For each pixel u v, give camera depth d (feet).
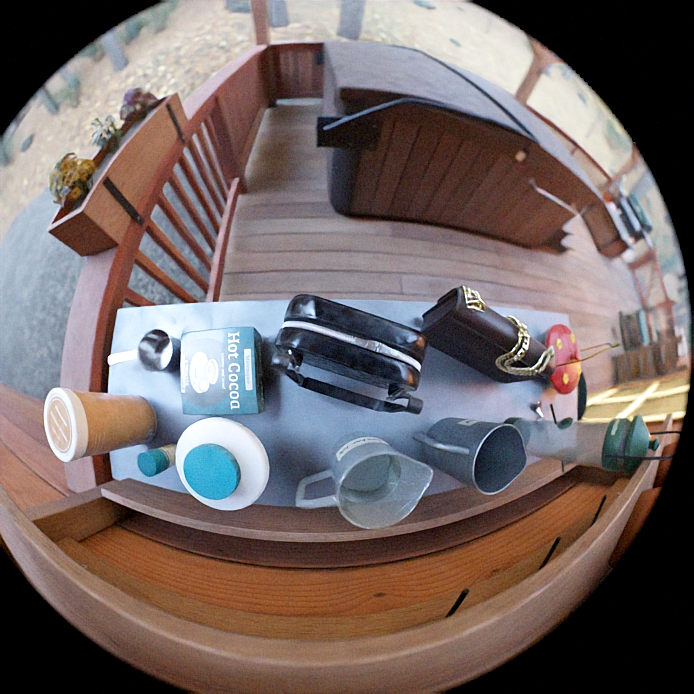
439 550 0.874
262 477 0.808
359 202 4.321
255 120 5.188
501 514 1.025
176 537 0.966
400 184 3.715
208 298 3.854
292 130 5.794
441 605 0.416
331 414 1.266
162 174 1.911
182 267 3.062
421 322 1.380
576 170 1.920
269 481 1.181
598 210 4.463
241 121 4.182
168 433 1.224
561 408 1.242
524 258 4.855
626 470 0.243
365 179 3.686
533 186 2.778
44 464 1.069
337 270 4.618
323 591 0.678
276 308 1.391
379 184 3.780
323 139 2.786
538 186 2.715
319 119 2.416
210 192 3.619
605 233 4.498
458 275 4.645
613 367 4.160
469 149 2.559
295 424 1.254
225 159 3.909
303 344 0.906
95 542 0.589
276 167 5.314
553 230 3.759
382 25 5.046
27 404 2.843
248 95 4.115
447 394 1.287
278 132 5.769
